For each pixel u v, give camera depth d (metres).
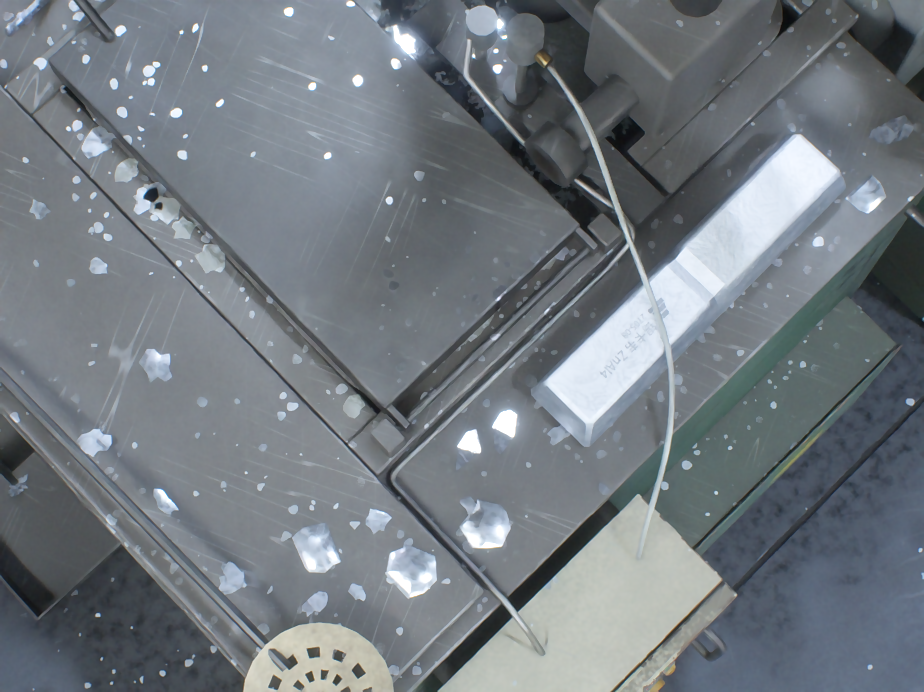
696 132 2.188
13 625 3.172
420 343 2.090
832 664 3.163
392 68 2.164
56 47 2.208
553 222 2.123
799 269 2.171
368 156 2.140
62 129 2.185
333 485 2.091
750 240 2.127
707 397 2.137
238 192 2.130
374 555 2.074
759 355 2.321
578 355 2.095
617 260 2.160
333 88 2.159
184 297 2.140
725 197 2.175
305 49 2.169
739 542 3.209
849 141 2.207
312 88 2.158
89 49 2.168
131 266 2.148
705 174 2.197
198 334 2.130
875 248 2.435
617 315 2.106
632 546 2.158
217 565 2.070
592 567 2.152
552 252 2.121
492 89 2.191
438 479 2.114
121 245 2.153
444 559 2.073
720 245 2.125
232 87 2.158
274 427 2.106
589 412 2.081
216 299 2.139
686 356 2.147
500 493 2.110
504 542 2.098
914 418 3.259
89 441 2.101
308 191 2.130
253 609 2.060
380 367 2.084
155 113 2.151
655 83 2.039
